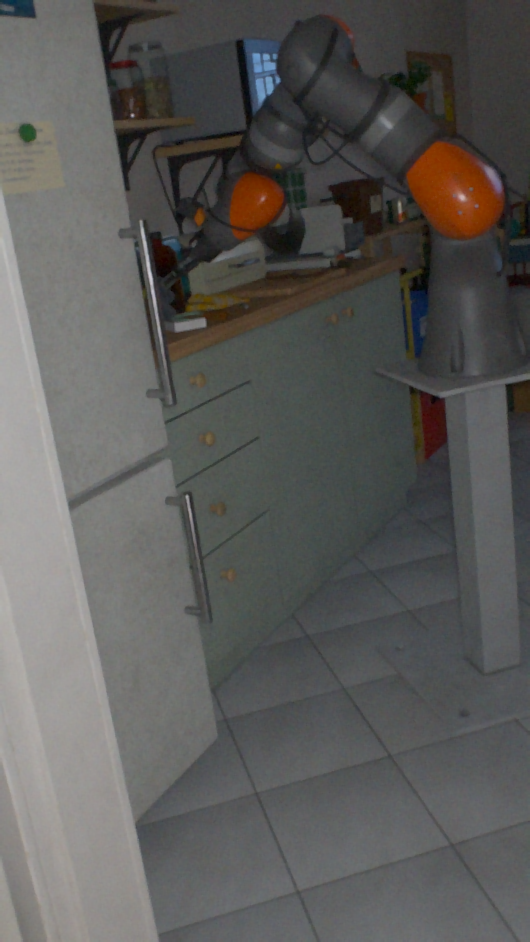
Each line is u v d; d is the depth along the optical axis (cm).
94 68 162.4
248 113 271.4
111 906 109.9
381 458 307.5
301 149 204.6
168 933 162.8
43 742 99.0
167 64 279.4
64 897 104.6
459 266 198.3
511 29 512.9
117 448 172.1
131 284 173.5
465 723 207.5
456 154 186.4
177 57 277.0
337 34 187.2
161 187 294.5
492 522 214.4
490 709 211.2
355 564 298.5
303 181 356.9
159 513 183.8
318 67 183.2
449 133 503.4
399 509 335.3
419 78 412.6
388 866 171.0
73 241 159.8
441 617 257.7
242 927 161.8
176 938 161.5
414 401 370.3
